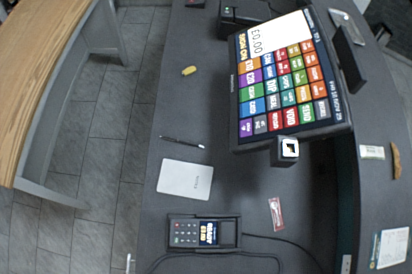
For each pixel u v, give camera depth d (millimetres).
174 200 689
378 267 353
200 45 893
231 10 791
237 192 694
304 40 491
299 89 470
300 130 446
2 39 988
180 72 846
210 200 687
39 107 878
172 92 817
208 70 848
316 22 476
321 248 614
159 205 685
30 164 1262
